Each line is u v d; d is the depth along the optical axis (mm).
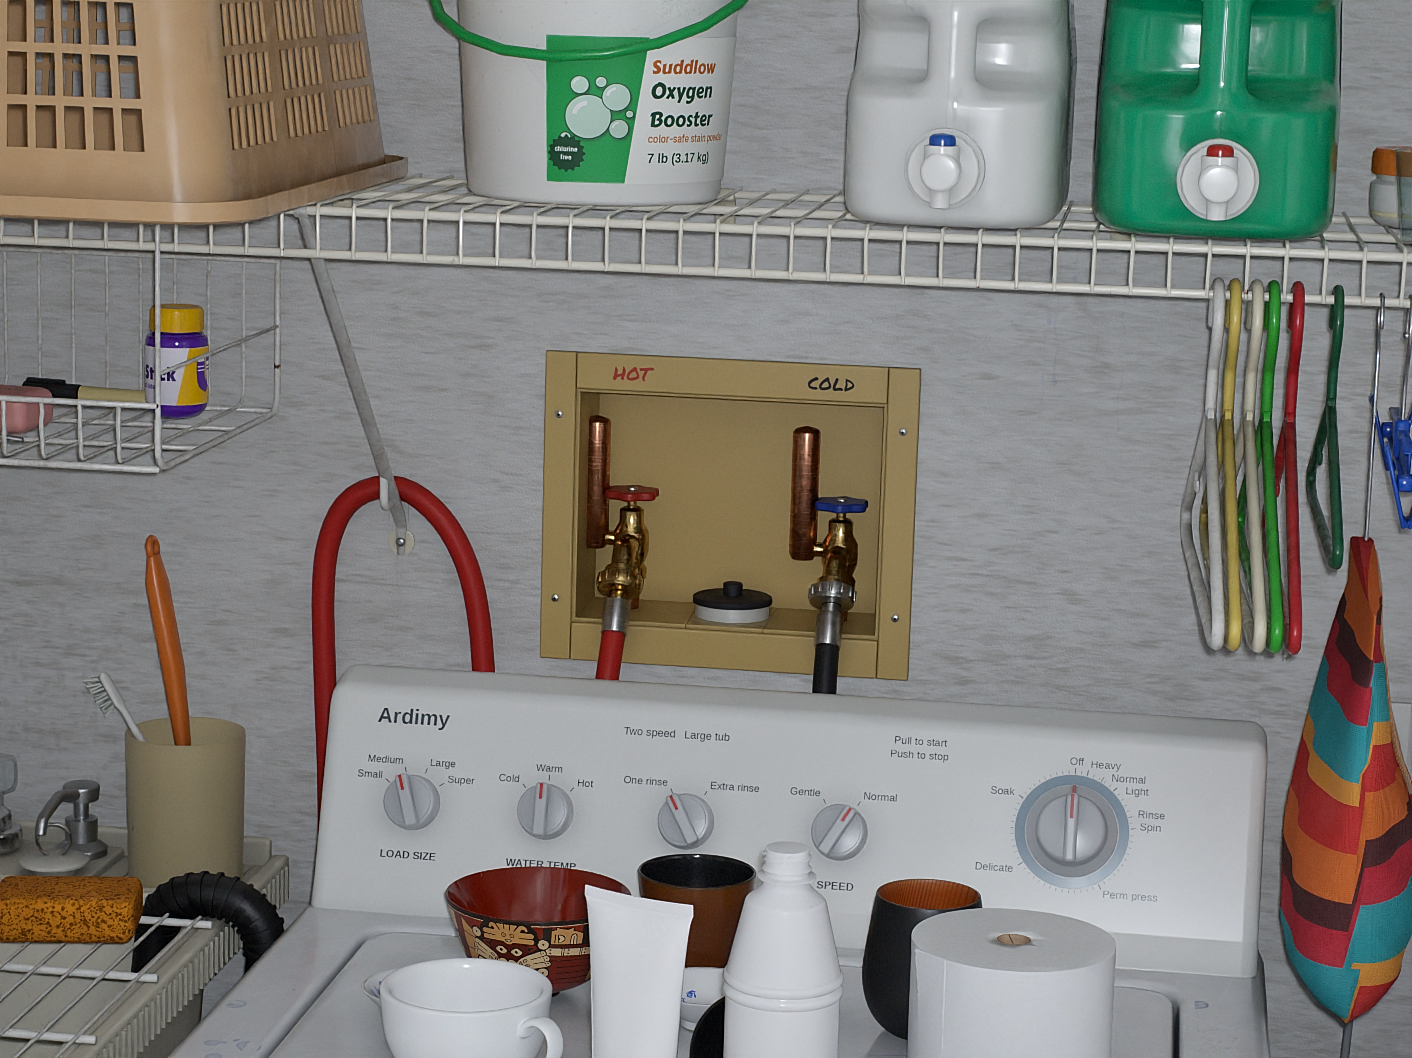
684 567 2578
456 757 2273
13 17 2445
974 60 2102
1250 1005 2115
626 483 2572
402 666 2539
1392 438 2181
